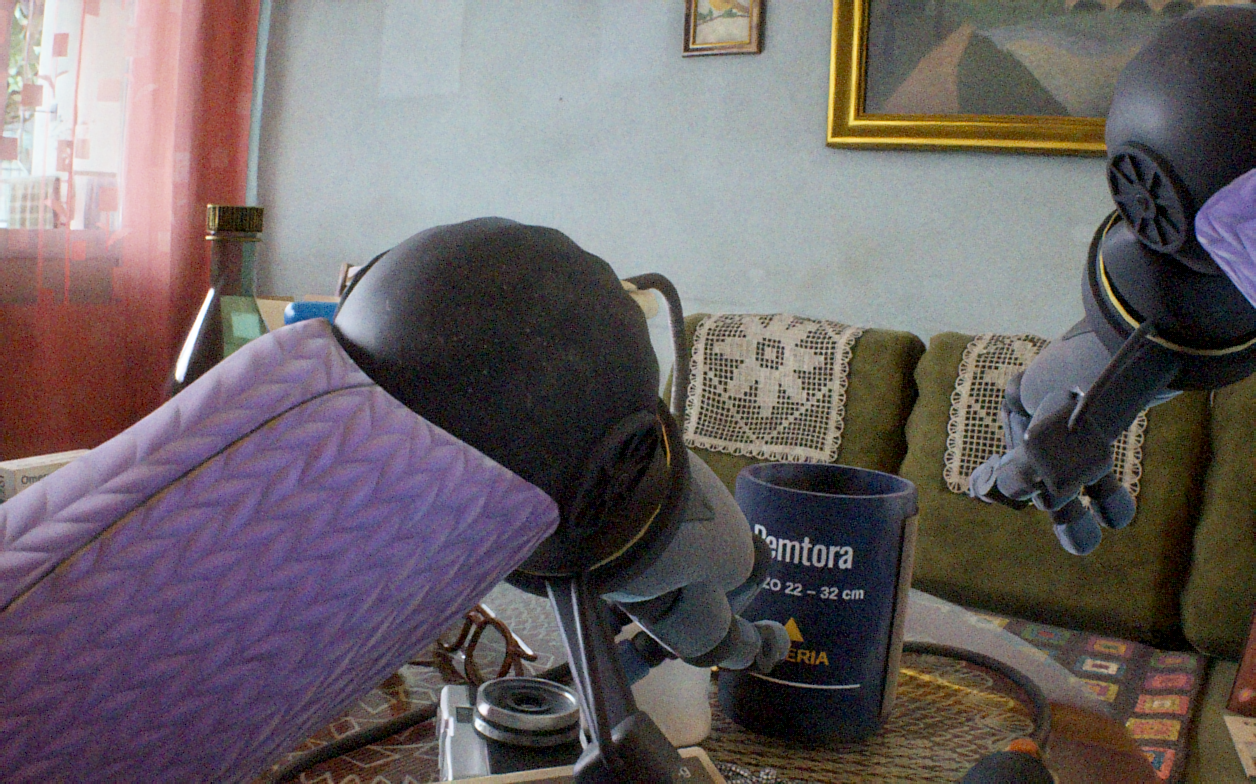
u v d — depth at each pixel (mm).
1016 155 2110
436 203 3115
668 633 341
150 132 3241
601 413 210
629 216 2708
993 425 1824
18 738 144
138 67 3212
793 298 2450
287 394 186
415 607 192
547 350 203
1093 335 343
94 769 151
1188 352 291
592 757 236
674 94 2600
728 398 2144
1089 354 340
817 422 2025
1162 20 1886
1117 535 1676
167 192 3315
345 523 177
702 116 2557
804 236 2421
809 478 637
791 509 555
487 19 2949
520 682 516
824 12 2340
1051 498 425
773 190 2459
